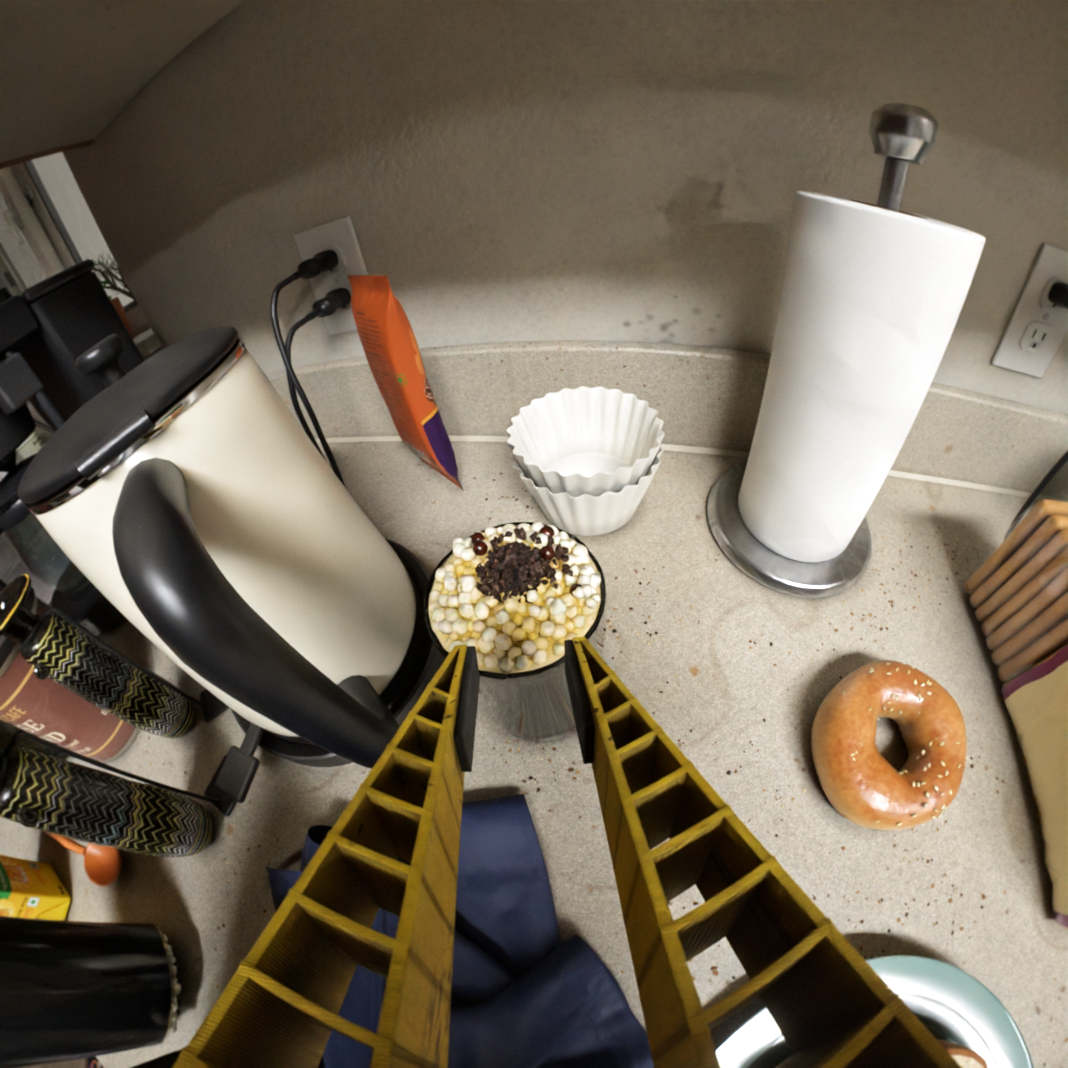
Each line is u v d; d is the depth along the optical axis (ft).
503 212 0.865
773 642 0.783
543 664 0.475
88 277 0.729
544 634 0.485
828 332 0.518
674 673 0.780
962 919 0.321
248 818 0.626
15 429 0.666
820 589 0.809
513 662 0.476
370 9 0.474
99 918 0.413
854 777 0.484
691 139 0.636
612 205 0.802
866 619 0.766
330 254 0.963
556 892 0.530
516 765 0.697
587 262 0.931
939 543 0.851
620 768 0.179
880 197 0.403
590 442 1.143
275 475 0.479
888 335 0.449
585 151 0.712
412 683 0.766
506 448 1.332
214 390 0.380
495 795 0.661
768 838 0.530
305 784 0.684
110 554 0.326
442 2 0.467
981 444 0.853
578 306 1.033
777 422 0.720
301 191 0.851
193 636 0.238
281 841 0.598
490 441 1.369
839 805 0.491
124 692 0.578
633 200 0.781
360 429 1.467
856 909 0.403
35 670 0.408
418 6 0.473
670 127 0.627
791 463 0.724
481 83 0.614
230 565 0.431
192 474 0.366
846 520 0.736
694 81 0.535
